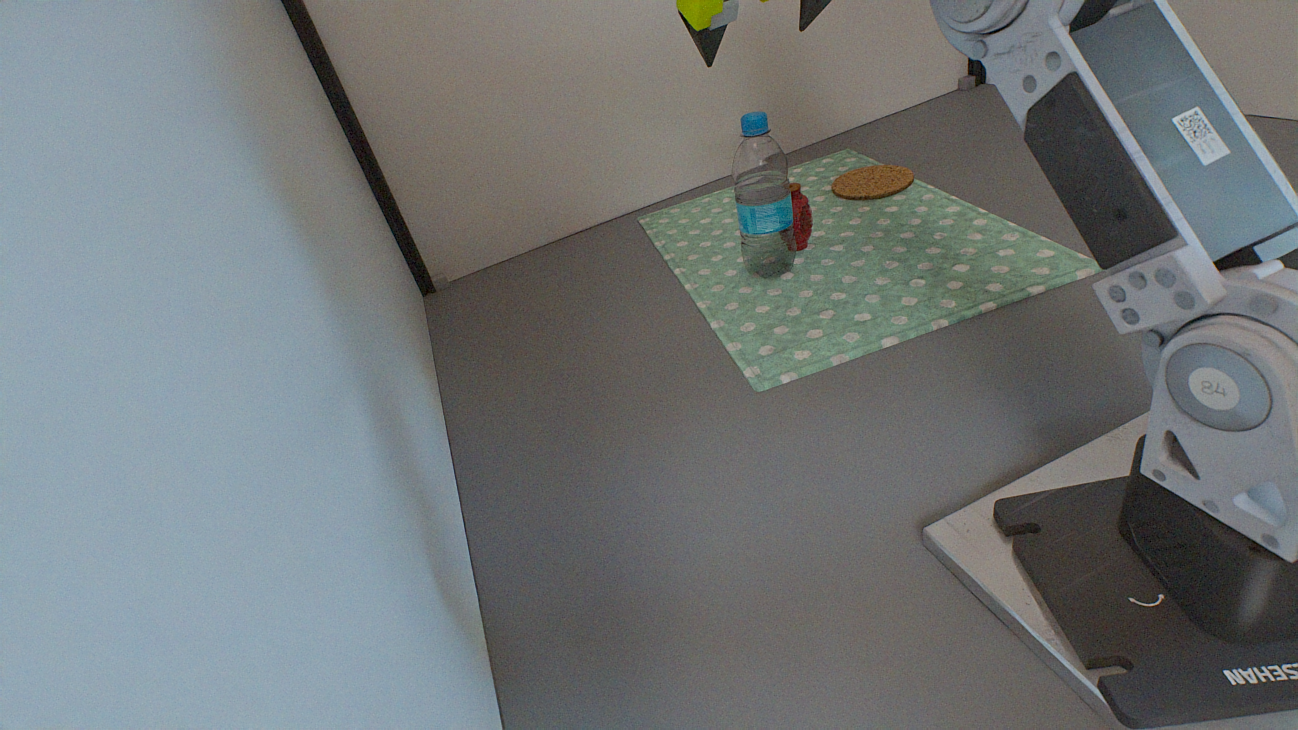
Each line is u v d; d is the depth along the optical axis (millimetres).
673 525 457
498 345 739
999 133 886
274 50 543
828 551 408
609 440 552
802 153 1009
